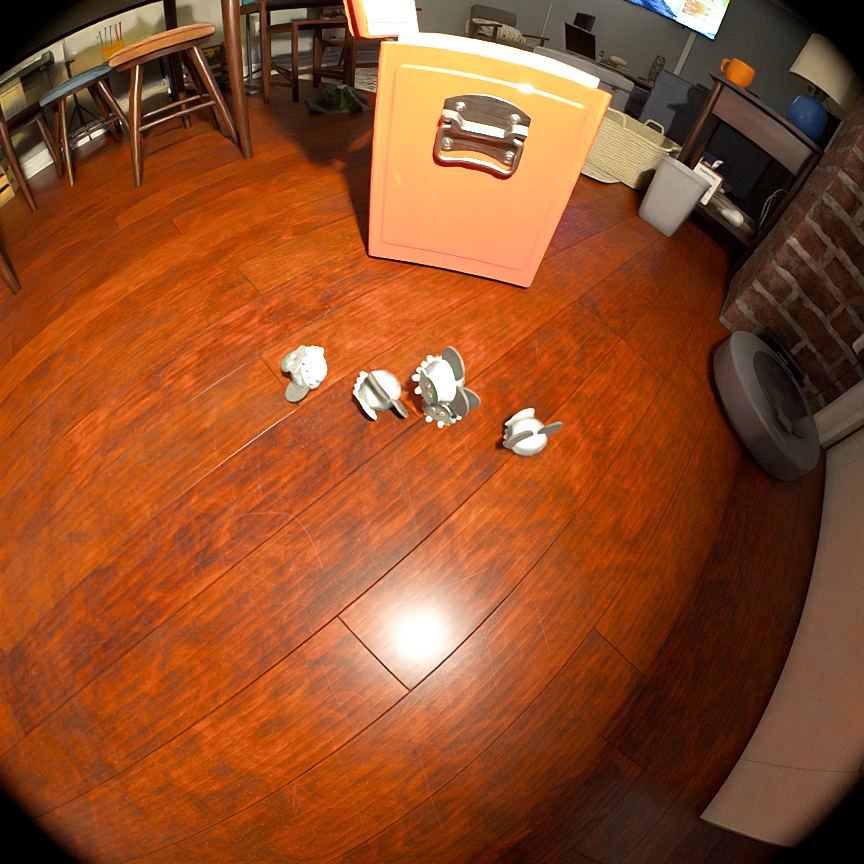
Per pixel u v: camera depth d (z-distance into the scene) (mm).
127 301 465
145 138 910
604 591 363
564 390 488
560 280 612
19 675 174
